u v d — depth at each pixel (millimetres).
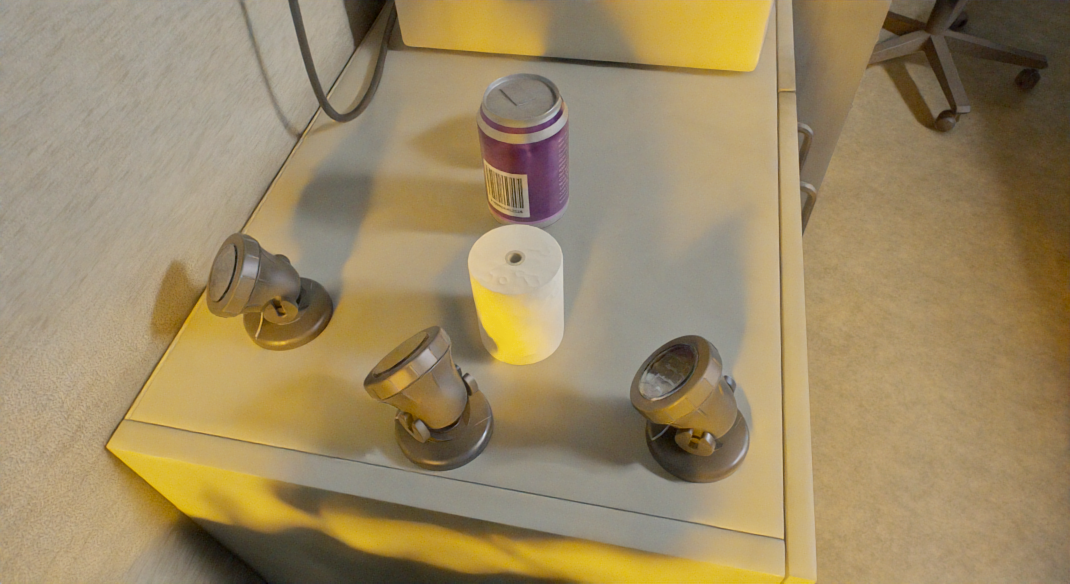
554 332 471
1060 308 1517
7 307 379
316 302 512
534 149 485
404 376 393
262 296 467
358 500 435
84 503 452
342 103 683
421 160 624
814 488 1293
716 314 502
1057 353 1448
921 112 1953
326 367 490
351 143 644
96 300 440
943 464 1310
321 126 662
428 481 433
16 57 365
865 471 1309
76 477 442
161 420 469
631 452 438
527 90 496
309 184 611
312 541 536
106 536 475
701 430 400
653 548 400
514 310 432
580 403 462
